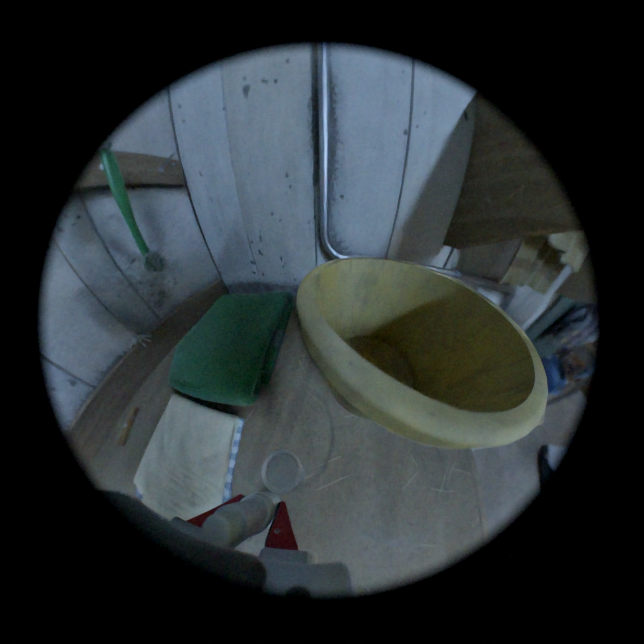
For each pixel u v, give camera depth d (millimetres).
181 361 150
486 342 69
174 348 222
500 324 59
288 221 256
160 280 192
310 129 120
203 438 104
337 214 236
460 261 243
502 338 55
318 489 82
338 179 186
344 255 279
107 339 92
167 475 57
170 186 139
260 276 371
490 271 229
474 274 253
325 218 225
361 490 79
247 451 108
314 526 53
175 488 51
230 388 136
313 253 306
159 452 73
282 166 173
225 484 72
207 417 119
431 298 136
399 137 109
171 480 55
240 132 115
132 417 90
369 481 85
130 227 89
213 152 135
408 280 151
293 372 197
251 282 390
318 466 101
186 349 163
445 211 180
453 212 175
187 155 125
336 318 177
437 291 127
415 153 122
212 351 163
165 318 207
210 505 50
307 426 136
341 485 85
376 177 172
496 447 366
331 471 97
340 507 67
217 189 197
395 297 173
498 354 54
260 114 93
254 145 139
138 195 91
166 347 204
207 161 147
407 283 153
